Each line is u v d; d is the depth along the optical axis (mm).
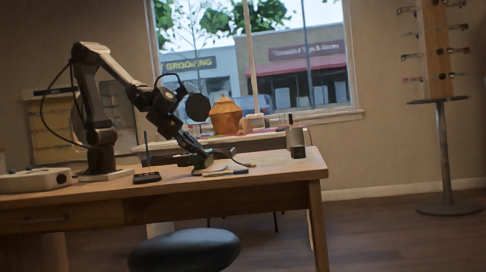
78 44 1534
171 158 1769
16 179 1441
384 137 4167
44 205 1337
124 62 4331
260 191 1684
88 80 1576
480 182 4108
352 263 2641
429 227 3146
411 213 3540
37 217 1383
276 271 2646
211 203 1703
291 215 3869
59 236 1887
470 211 3346
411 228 3168
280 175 1272
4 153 4490
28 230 1388
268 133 2908
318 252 1317
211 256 1498
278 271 2642
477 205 3475
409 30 4090
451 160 4130
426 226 3175
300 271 2605
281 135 2866
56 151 4418
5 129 4473
